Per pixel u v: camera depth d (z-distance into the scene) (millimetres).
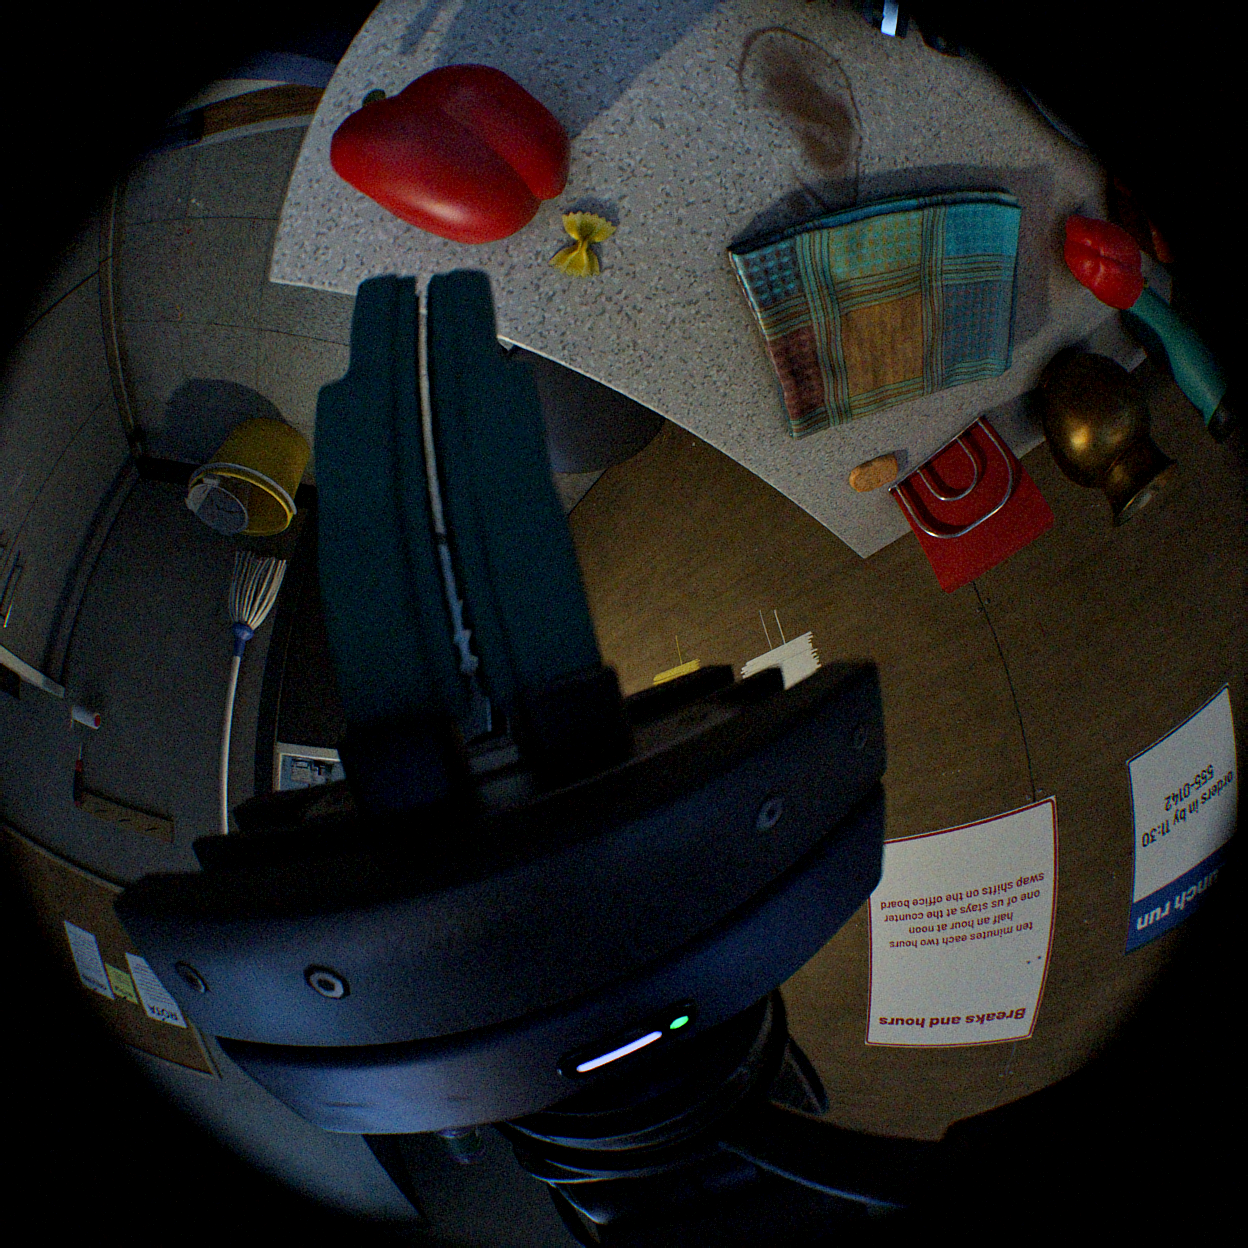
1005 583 310
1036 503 183
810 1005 353
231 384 560
